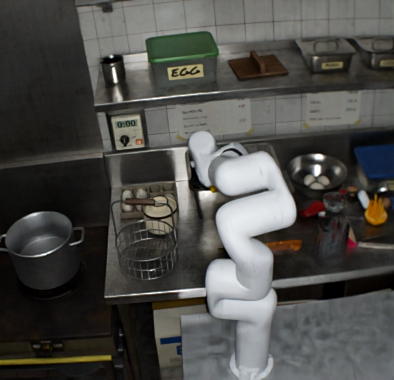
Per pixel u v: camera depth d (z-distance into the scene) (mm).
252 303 1312
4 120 2026
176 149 2051
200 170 1468
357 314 1583
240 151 1374
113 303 1739
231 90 1603
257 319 1322
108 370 2009
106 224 2276
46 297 2007
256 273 1165
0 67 1893
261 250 1153
